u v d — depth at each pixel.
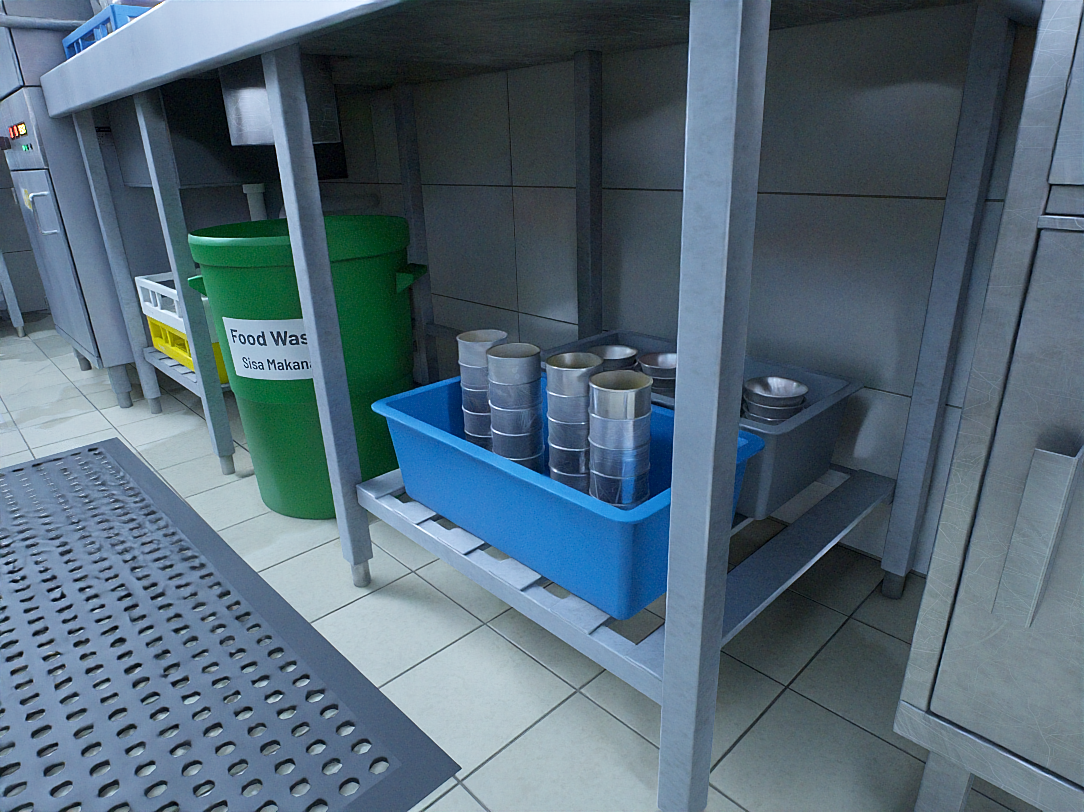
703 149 0.441
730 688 0.898
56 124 1.689
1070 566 0.488
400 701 0.892
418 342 1.861
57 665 0.968
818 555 0.845
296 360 1.206
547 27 0.960
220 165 1.461
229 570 1.177
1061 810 0.544
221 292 1.186
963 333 0.967
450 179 1.719
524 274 1.617
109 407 2.006
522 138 1.496
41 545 1.263
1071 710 0.513
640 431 0.737
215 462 1.616
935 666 0.591
